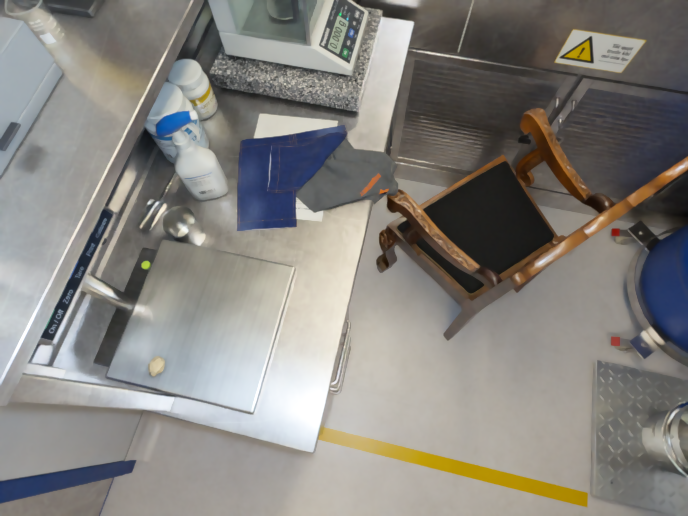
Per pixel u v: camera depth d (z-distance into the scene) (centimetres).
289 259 98.8
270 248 99.8
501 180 153.1
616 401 167.3
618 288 188.7
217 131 112.1
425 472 163.0
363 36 115.4
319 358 90.5
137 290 91.4
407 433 168.1
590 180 179.5
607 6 112.3
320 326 93.0
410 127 175.1
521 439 166.8
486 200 149.3
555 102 145.2
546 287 189.2
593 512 157.6
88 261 69.9
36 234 49.9
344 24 108.9
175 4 63.4
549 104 146.5
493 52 132.8
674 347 179.1
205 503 160.0
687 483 156.8
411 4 124.3
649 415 165.4
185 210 95.9
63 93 57.5
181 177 94.7
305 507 159.2
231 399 79.6
